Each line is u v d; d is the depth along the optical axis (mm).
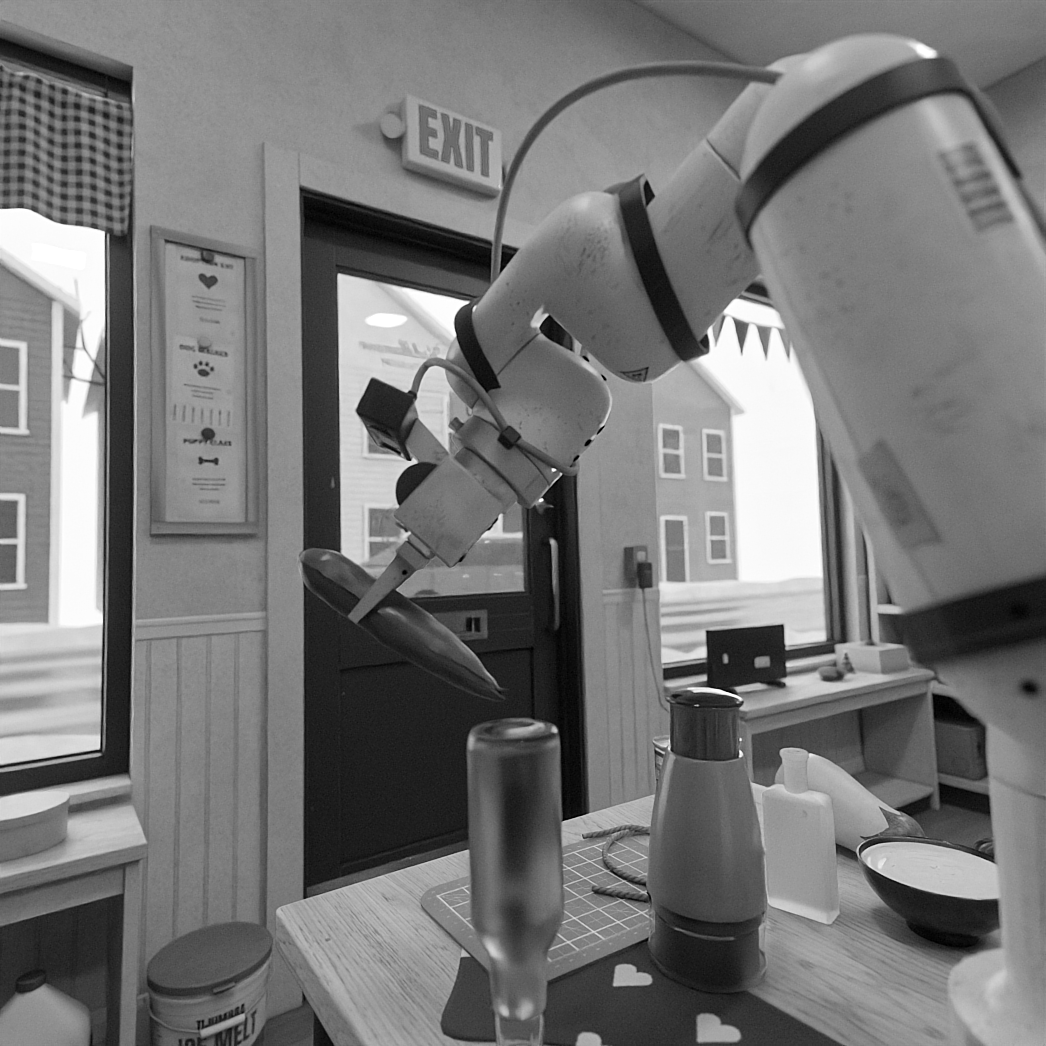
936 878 550
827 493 3380
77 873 1278
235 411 1763
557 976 501
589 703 2334
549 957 524
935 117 234
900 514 231
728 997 478
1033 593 203
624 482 2510
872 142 239
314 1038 584
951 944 536
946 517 220
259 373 1810
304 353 1879
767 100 275
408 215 2063
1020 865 293
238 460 1759
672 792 510
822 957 523
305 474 1860
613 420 2498
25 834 1298
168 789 1637
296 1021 1707
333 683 1963
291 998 1748
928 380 223
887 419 232
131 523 1684
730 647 2591
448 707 2177
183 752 1659
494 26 2305
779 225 263
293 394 1838
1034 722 213
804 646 3159
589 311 430
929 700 2997
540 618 2379
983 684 221
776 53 2970
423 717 2127
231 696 1724
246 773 1734
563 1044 436
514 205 2307
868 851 599
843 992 483
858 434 242
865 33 2881
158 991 1414
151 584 1642
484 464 476
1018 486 208
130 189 1687
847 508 3349
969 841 2658
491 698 468
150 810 1615
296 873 1770
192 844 1659
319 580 478
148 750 1619
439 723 2156
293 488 1822
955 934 525
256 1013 1485
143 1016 1581
